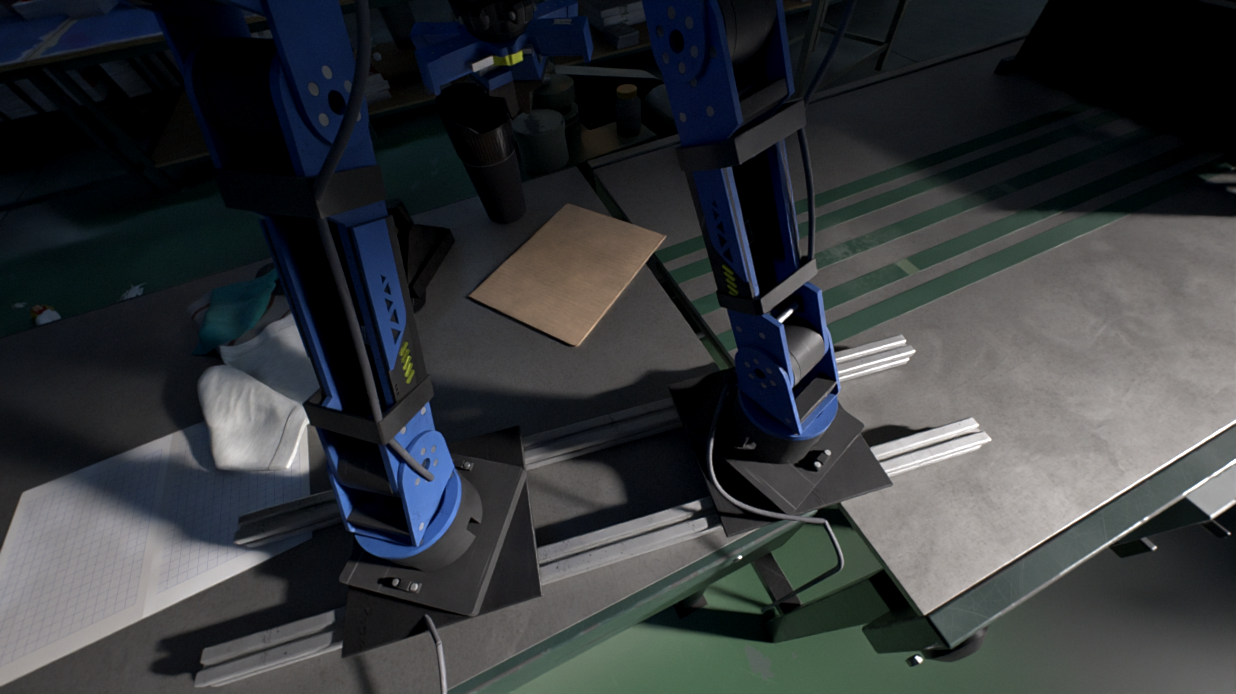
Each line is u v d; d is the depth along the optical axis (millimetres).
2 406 639
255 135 228
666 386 587
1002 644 1122
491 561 422
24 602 474
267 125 221
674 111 294
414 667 417
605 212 826
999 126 918
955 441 484
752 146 278
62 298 2186
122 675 428
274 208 236
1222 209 724
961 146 881
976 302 640
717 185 297
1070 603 1165
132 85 3315
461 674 411
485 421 572
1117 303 622
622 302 684
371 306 280
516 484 465
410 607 415
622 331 649
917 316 631
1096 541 444
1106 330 596
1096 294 635
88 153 3132
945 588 429
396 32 3390
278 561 483
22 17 2591
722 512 448
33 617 464
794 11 3528
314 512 482
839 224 763
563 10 466
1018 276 665
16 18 2586
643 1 257
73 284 2247
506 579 424
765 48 275
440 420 578
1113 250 684
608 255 746
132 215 2603
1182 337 582
